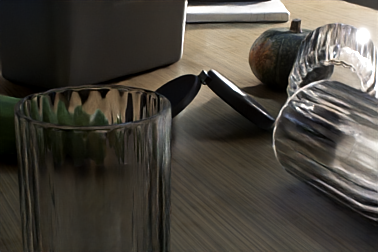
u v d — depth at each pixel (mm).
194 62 871
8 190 552
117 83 797
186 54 904
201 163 595
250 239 480
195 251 466
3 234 490
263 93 760
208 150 620
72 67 753
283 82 753
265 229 492
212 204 527
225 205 525
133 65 815
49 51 748
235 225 498
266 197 537
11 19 769
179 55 863
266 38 759
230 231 490
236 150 619
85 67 768
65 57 746
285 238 481
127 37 800
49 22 736
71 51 748
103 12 769
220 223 500
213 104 730
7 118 588
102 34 775
